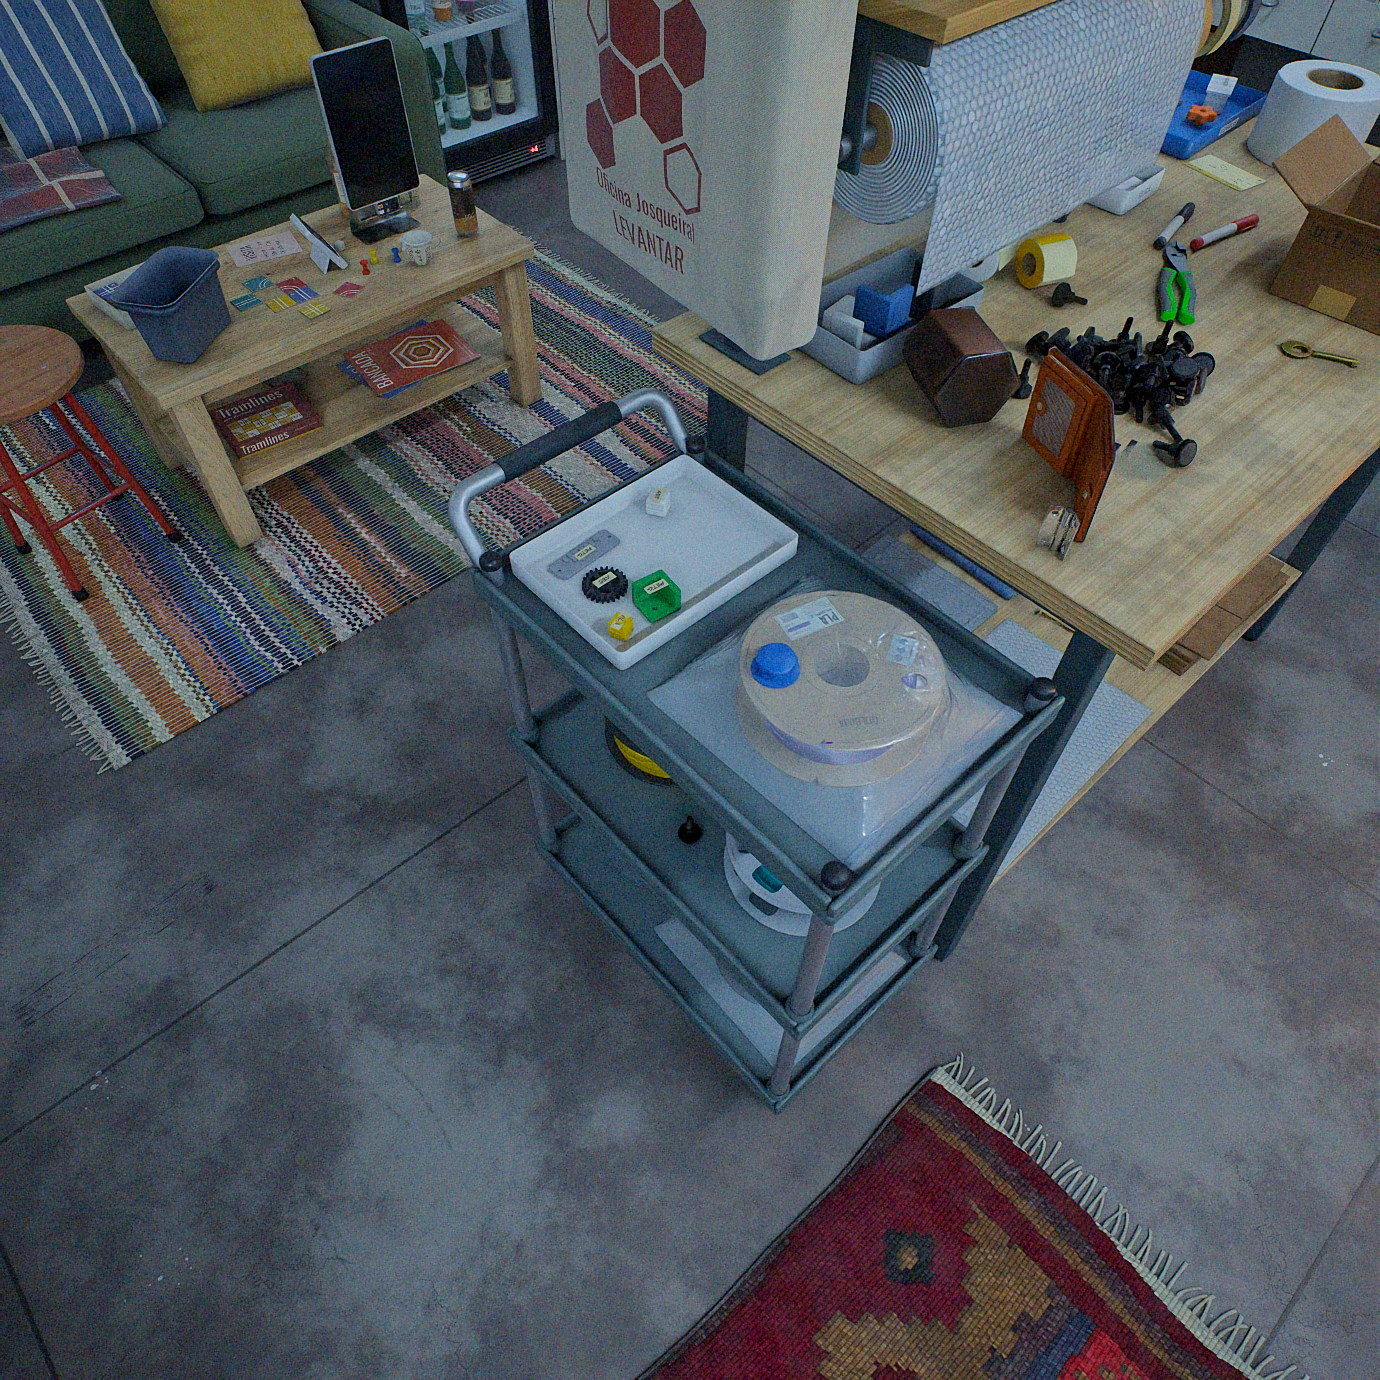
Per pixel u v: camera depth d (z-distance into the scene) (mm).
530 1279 1345
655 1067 1524
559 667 1041
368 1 2809
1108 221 1381
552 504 2327
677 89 835
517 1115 1478
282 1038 1545
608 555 1132
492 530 2270
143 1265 1351
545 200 3285
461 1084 1505
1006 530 980
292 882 1713
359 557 2209
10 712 1936
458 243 2251
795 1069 1379
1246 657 2061
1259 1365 1290
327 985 1599
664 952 1485
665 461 1217
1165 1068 1532
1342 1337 1314
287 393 2302
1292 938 1669
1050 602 947
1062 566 949
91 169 2361
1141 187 1382
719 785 942
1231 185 1452
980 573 1873
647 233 977
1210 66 2941
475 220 2247
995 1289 1338
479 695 1975
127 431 2483
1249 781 1867
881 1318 1316
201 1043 1539
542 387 2617
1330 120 1258
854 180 980
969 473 1034
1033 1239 1377
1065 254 1225
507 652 1192
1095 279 1282
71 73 2420
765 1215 1397
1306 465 1049
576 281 2953
